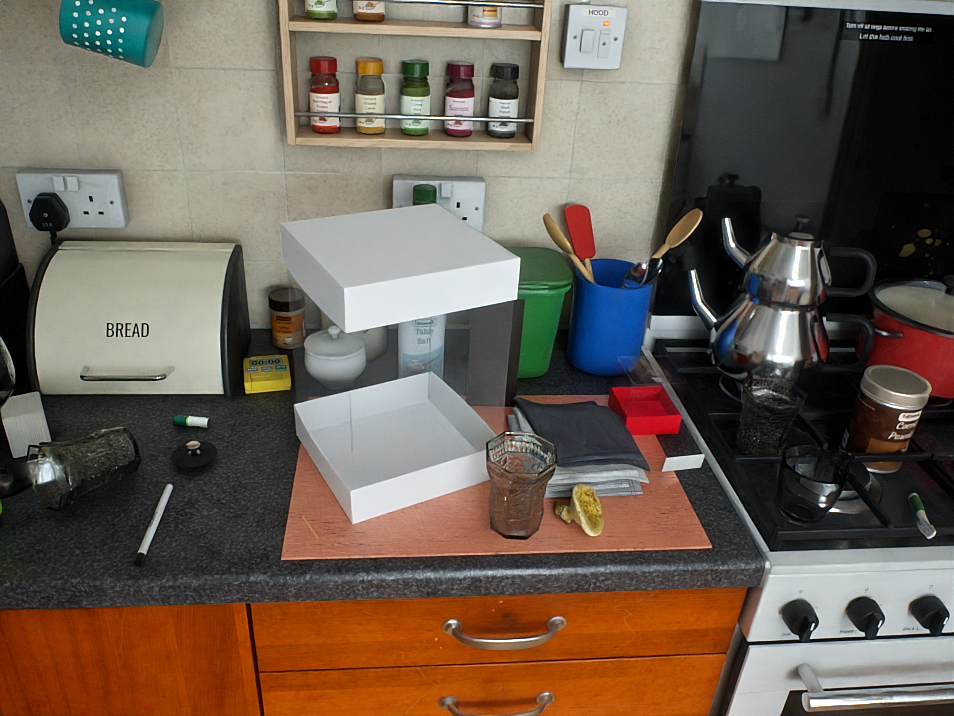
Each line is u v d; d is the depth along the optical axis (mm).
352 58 1144
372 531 905
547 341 1204
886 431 1047
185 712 969
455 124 1151
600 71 1185
